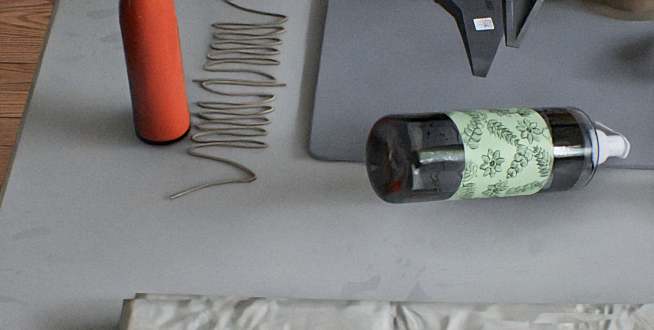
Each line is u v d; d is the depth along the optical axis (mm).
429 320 1374
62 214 1493
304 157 1530
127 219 1487
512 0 1430
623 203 1482
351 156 1522
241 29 1644
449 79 1584
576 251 1448
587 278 1428
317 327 1372
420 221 1475
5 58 2760
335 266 1445
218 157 1530
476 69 1494
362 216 1481
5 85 2718
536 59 1598
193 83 1597
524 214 1477
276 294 1426
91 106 1581
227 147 1541
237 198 1500
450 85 1579
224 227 1478
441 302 1386
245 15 1658
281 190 1504
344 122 1551
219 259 1454
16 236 1478
